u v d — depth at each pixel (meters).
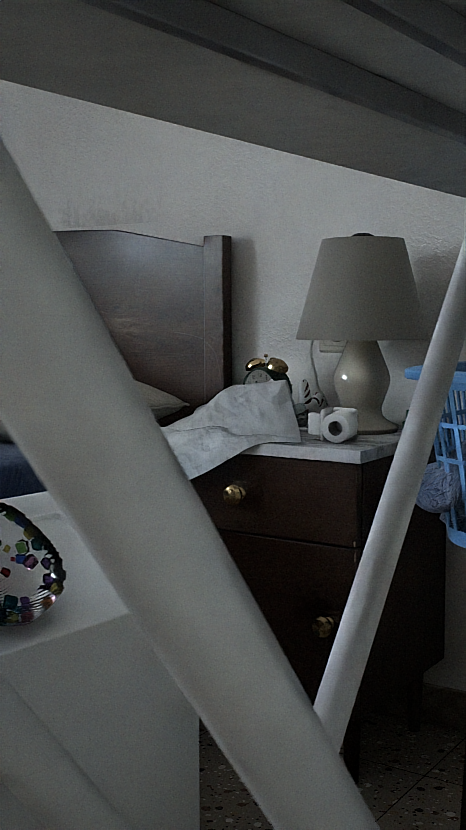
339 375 1.722
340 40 0.365
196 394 2.065
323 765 0.210
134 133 2.161
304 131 0.544
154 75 0.416
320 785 0.212
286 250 1.973
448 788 1.604
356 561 1.524
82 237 2.205
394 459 0.602
